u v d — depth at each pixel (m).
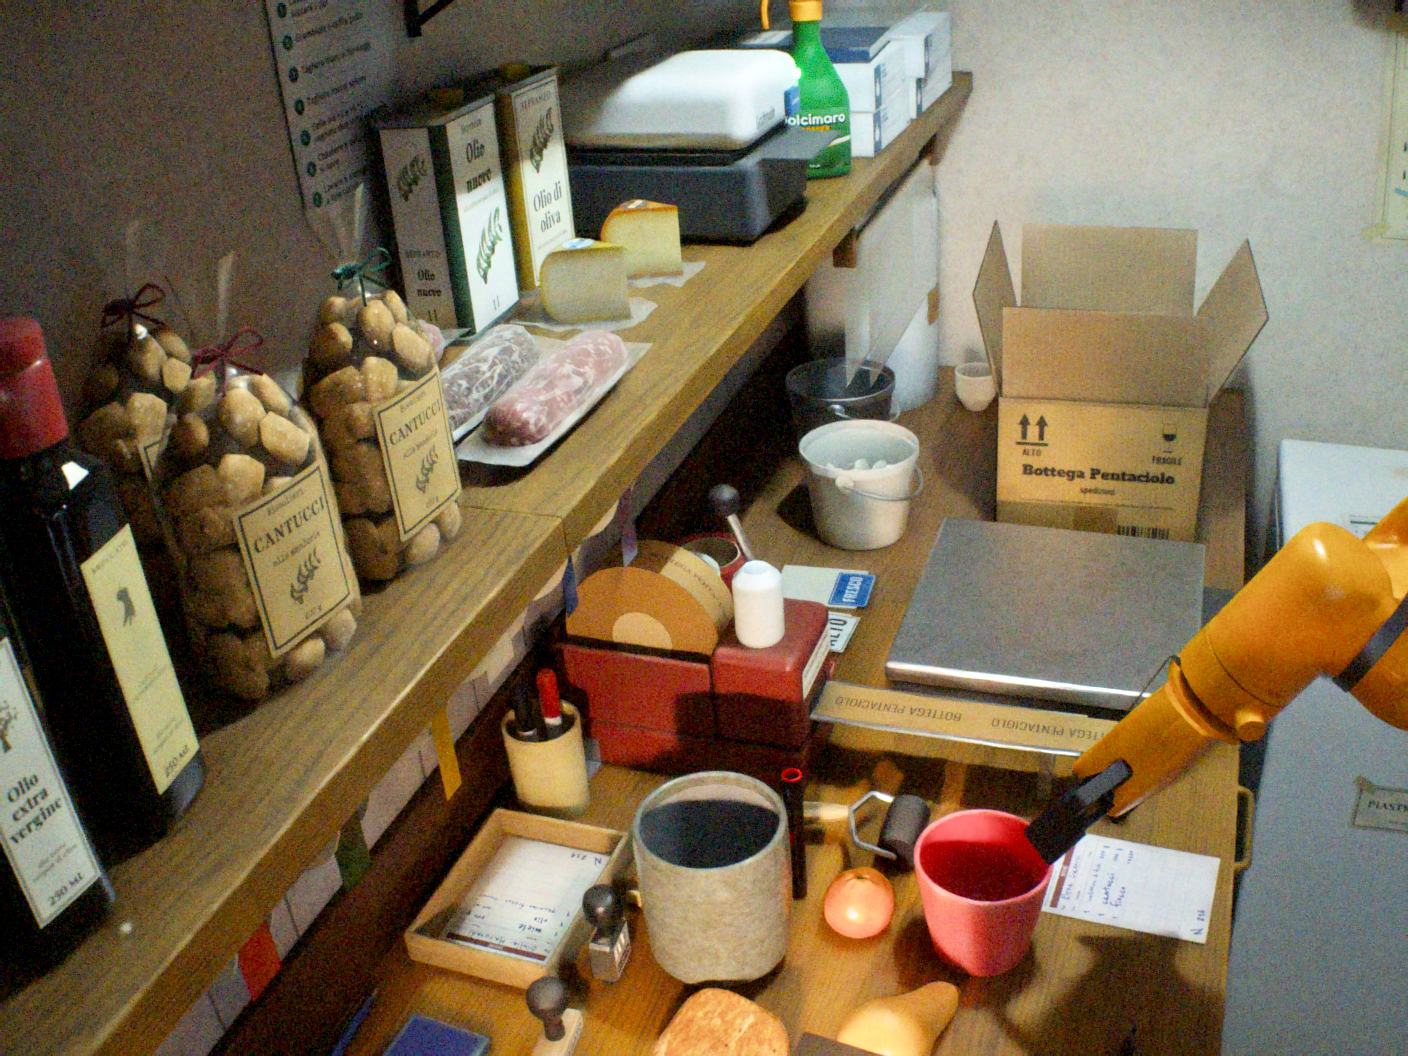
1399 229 1.772
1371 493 1.737
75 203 0.726
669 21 1.510
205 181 0.829
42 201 0.702
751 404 1.867
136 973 0.473
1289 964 1.705
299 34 0.894
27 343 0.453
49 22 0.685
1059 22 1.807
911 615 1.359
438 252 0.992
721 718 1.227
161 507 0.586
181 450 0.574
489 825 1.196
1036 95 1.868
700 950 1.000
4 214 0.677
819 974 1.050
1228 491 1.692
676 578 1.212
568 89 1.177
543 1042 0.981
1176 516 1.534
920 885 1.018
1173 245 1.681
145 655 0.521
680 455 1.657
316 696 0.627
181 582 0.602
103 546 0.492
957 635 1.321
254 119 0.866
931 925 1.032
